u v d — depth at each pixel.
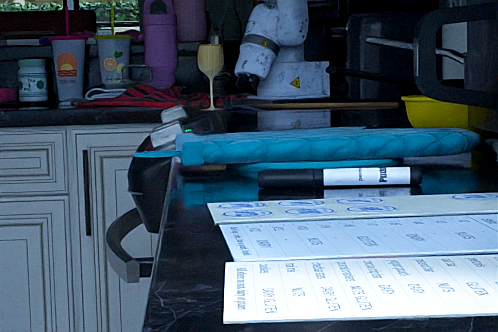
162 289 0.586
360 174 1.006
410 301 0.537
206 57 2.490
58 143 2.866
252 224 0.795
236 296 0.558
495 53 1.218
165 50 3.366
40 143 2.867
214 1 11.071
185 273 0.627
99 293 2.909
